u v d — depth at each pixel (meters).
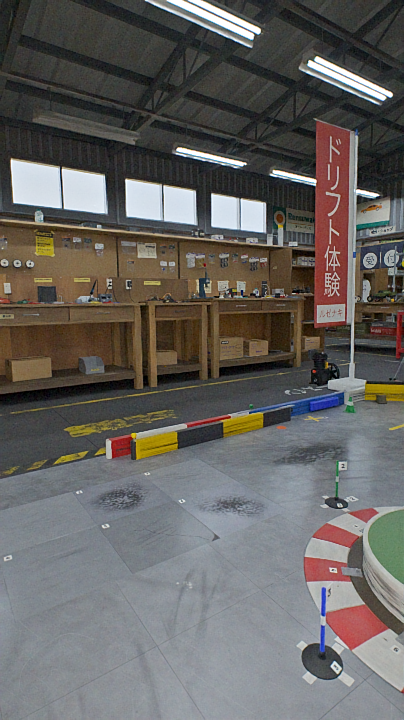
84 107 5.532
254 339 4.704
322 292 3.080
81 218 6.473
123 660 0.836
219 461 1.887
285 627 0.915
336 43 4.853
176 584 1.061
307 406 2.695
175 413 2.731
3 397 3.285
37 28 4.344
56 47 4.559
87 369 3.410
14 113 5.710
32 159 6.012
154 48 4.749
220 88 5.597
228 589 1.039
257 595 1.017
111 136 4.997
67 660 0.837
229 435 2.246
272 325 5.088
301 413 2.669
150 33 4.581
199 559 1.163
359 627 0.905
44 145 6.067
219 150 6.993
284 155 7.637
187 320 4.346
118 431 2.357
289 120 6.541
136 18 4.254
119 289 3.969
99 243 3.815
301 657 0.834
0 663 0.833
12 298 3.442
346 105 6.192
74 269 3.708
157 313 3.575
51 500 1.530
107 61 4.931
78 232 3.697
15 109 5.628
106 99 4.819
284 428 2.370
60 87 4.523
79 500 1.527
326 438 2.187
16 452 2.039
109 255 3.880
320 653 0.819
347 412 2.698
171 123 6.273
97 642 0.881
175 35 4.518
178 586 1.053
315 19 3.479
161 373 3.668
